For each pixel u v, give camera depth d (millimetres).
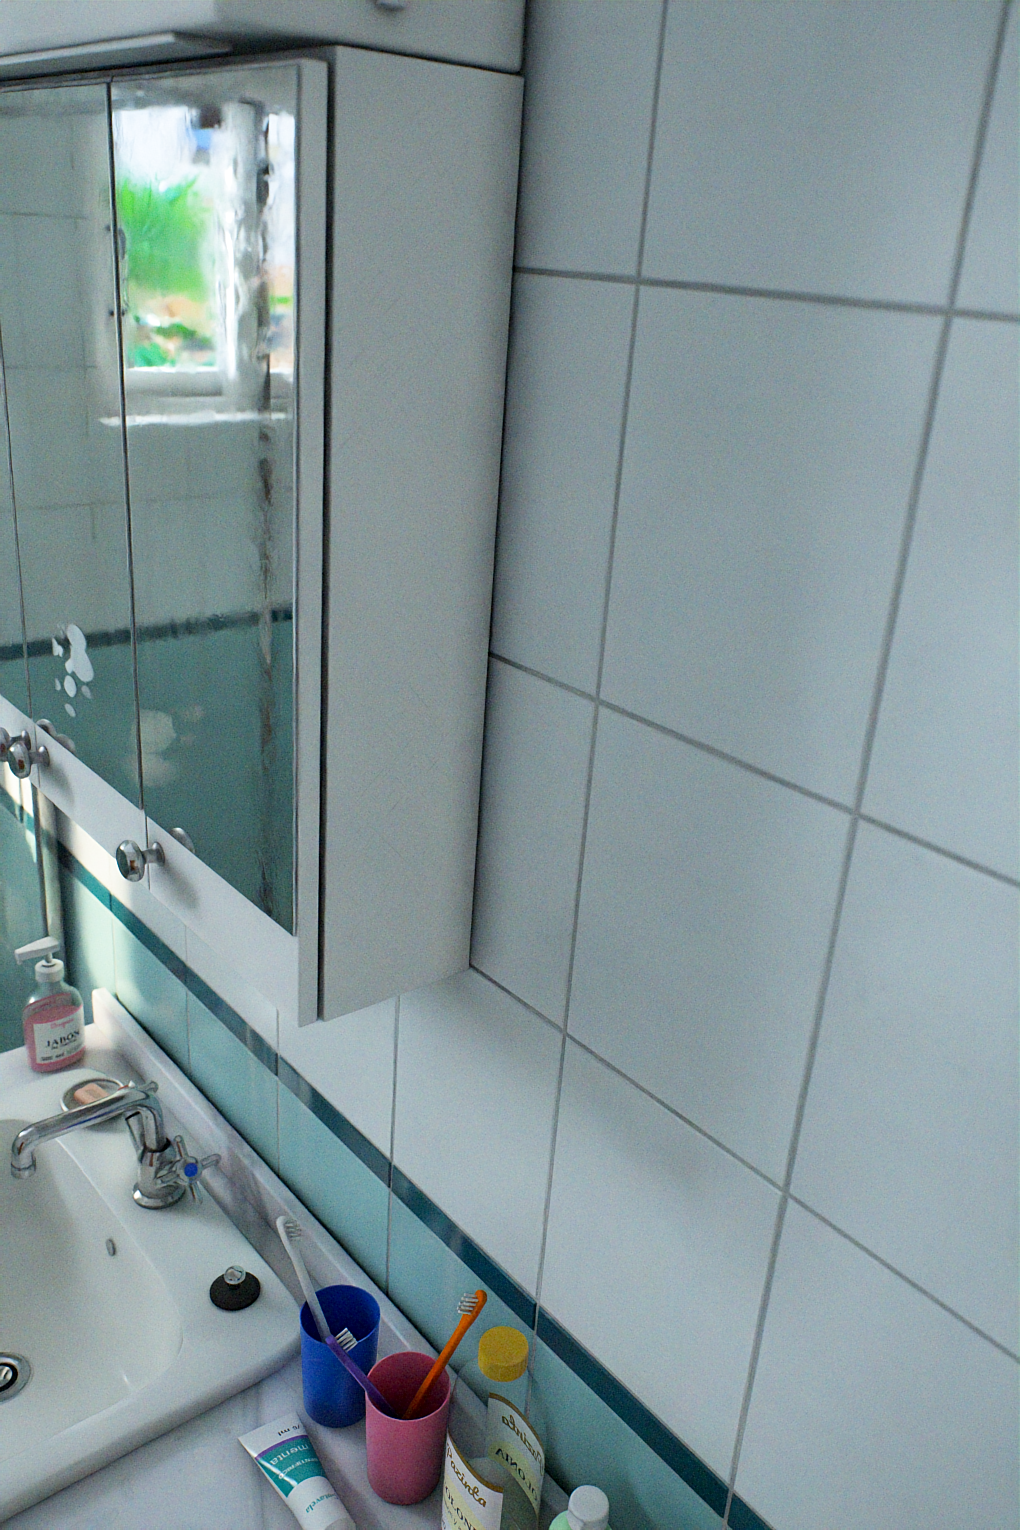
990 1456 696
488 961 976
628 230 726
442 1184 1095
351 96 691
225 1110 1435
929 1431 726
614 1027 874
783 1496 833
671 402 725
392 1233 1183
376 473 782
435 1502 1064
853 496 644
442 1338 1148
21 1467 1049
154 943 1500
